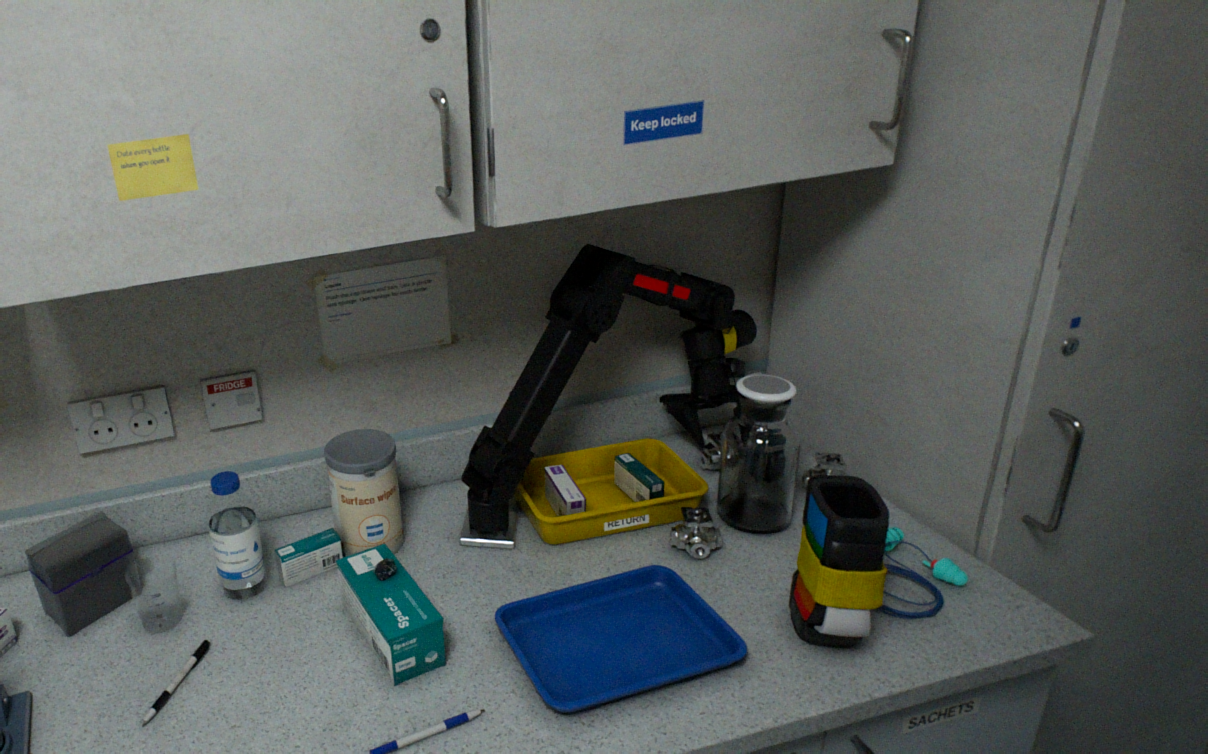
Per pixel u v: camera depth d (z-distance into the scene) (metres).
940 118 1.041
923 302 1.114
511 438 1.172
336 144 0.893
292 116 0.873
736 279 1.394
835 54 0.984
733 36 0.948
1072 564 1.129
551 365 1.162
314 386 1.294
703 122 0.979
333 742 0.916
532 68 0.910
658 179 0.993
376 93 0.883
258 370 1.263
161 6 0.807
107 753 0.934
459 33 0.879
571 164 0.962
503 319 1.324
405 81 0.885
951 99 1.022
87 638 1.115
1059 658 0.946
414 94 0.892
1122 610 1.193
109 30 0.805
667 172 0.992
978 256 1.023
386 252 1.239
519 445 1.180
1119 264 0.948
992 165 0.985
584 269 1.218
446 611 1.092
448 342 1.311
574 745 0.880
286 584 1.169
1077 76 0.875
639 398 1.405
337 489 1.174
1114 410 1.036
